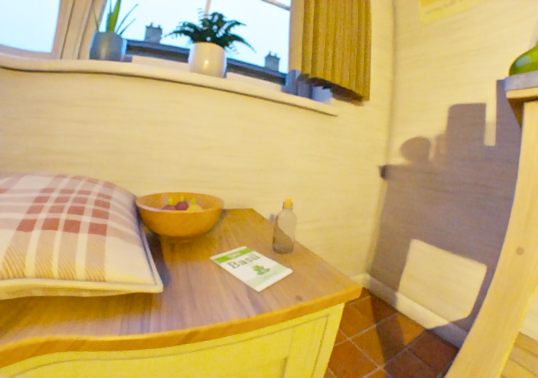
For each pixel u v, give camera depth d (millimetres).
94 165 487
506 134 505
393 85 926
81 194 255
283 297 245
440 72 711
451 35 636
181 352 200
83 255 181
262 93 629
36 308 142
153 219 321
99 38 435
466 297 595
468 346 246
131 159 527
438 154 745
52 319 138
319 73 608
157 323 178
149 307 197
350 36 651
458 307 615
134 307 192
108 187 337
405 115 877
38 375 135
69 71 414
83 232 201
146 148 540
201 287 247
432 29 708
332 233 889
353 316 805
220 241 394
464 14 567
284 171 737
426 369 502
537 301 409
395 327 729
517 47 448
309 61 588
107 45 450
